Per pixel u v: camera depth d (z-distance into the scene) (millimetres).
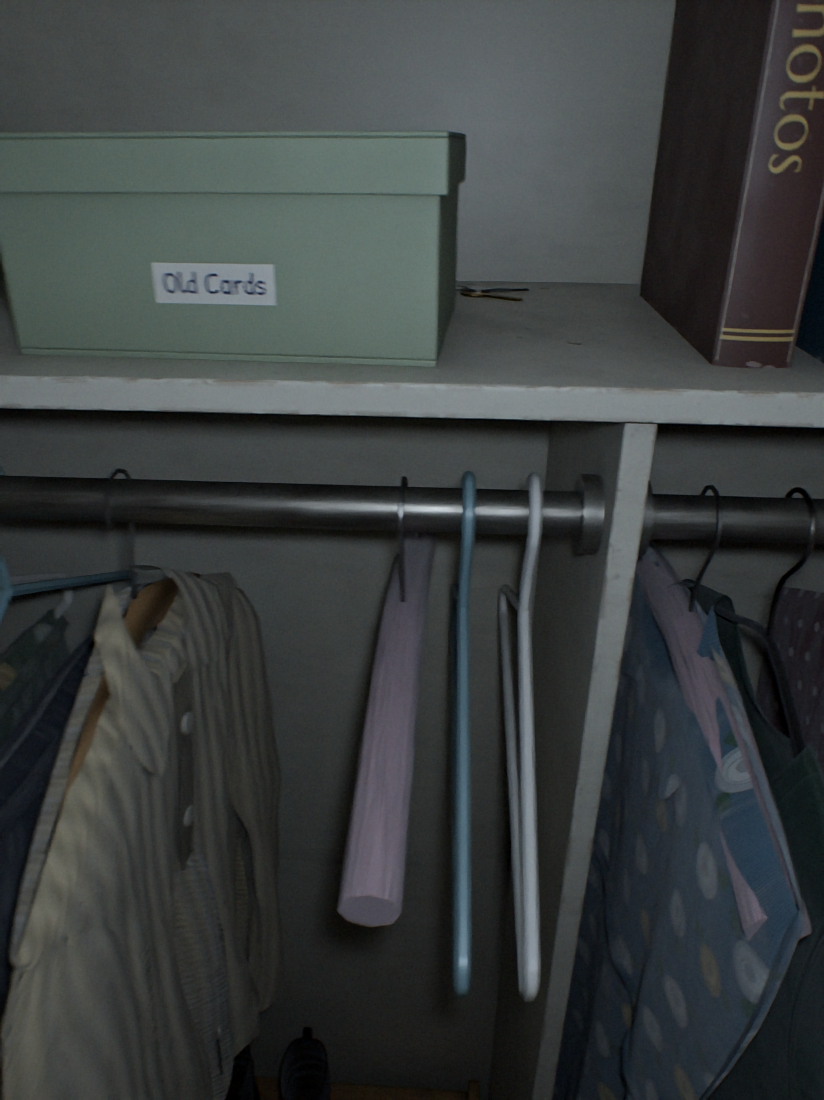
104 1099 483
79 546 903
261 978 964
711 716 473
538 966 420
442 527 519
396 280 439
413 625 543
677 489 826
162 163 422
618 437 459
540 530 500
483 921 1137
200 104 695
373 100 685
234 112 696
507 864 1083
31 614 949
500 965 1177
